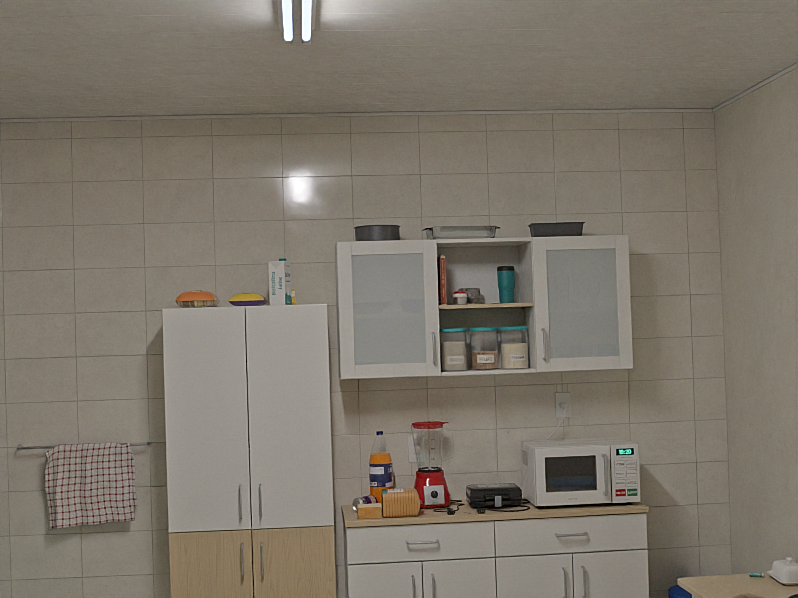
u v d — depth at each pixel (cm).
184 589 456.9
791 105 440.2
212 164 501.4
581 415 512.5
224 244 500.5
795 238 440.7
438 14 351.9
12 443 489.3
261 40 376.4
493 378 509.4
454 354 483.0
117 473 485.3
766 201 467.3
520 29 372.9
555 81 455.1
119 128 498.0
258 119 503.6
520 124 514.3
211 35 367.8
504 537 463.4
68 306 493.5
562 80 453.3
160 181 498.8
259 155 503.2
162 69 412.4
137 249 497.0
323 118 506.3
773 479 467.8
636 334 516.0
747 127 484.6
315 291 503.4
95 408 493.1
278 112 501.2
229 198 501.3
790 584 367.3
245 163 502.5
